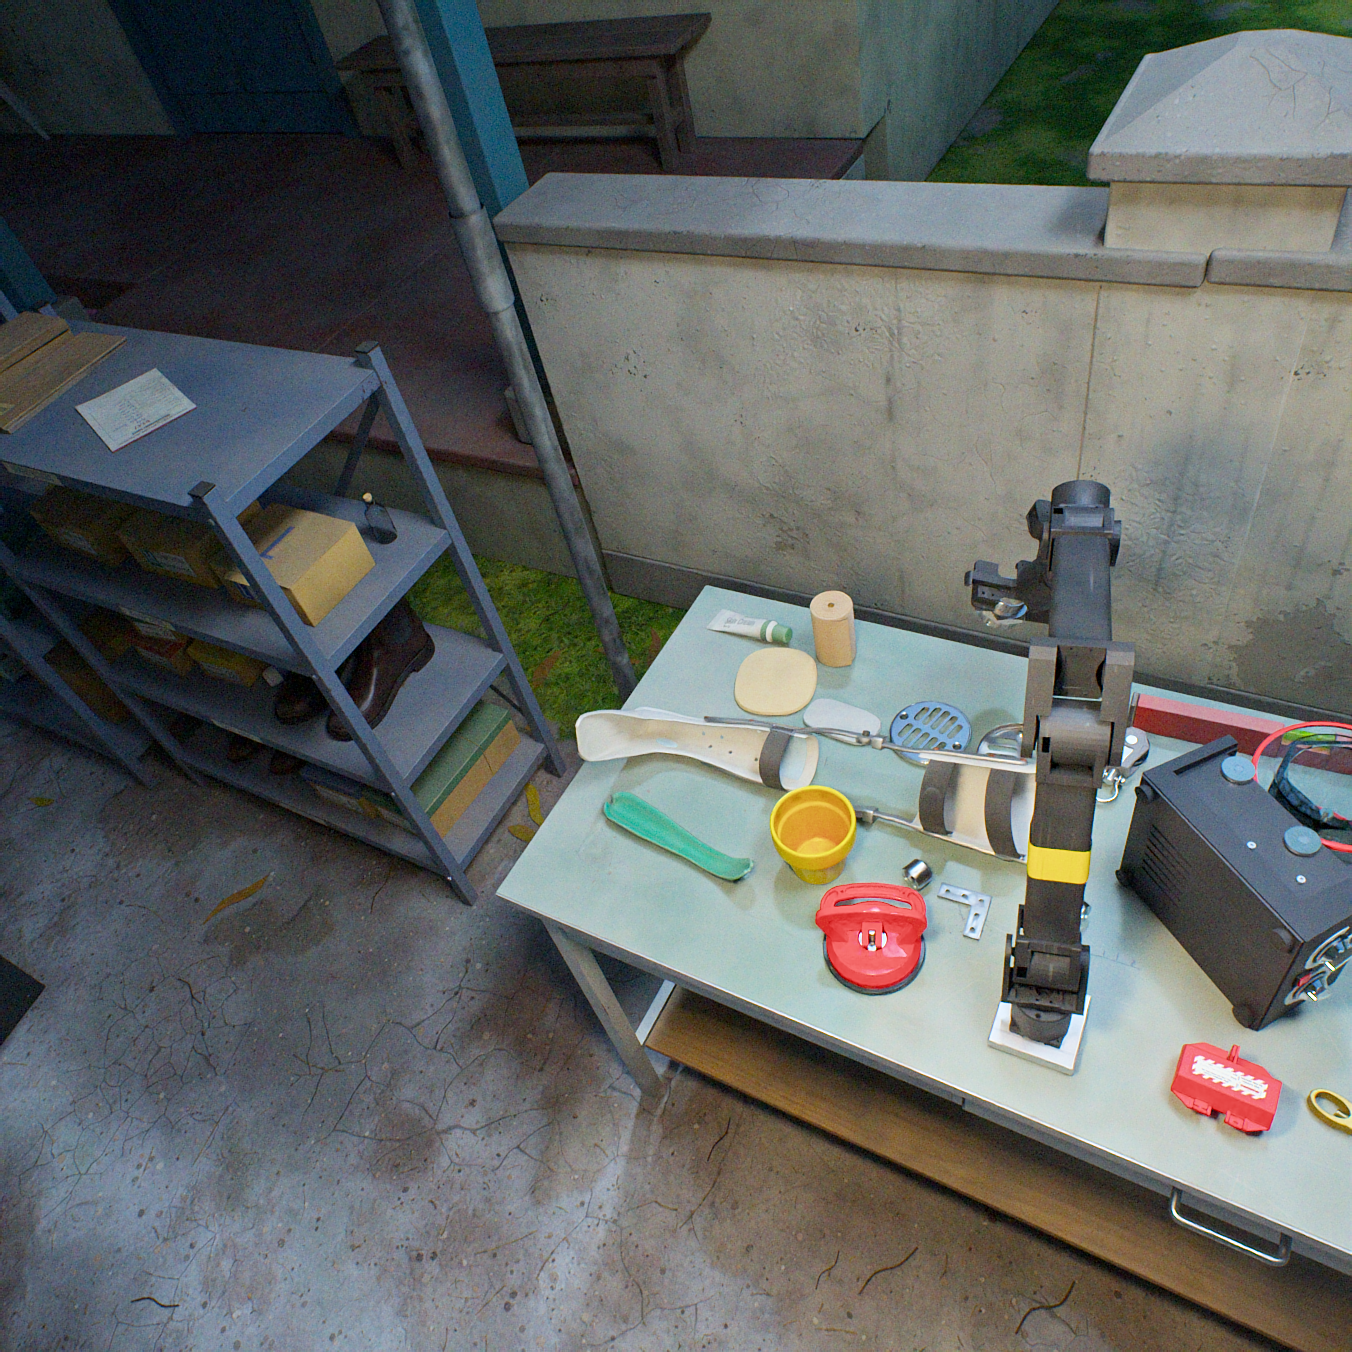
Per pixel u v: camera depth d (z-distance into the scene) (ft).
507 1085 6.503
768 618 5.313
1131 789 4.245
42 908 8.213
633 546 8.815
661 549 8.661
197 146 16.573
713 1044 5.832
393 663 6.898
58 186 16.546
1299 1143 3.275
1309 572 5.924
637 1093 6.311
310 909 7.710
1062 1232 4.888
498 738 7.595
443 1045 6.769
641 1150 6.078
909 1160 5.228
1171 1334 5.017
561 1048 6.600
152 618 6.267
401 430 5.722
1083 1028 3.589
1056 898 3.234
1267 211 4.691
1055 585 3.198
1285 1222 3.143
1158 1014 3.624
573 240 6.651
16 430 5.775
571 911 4.365
